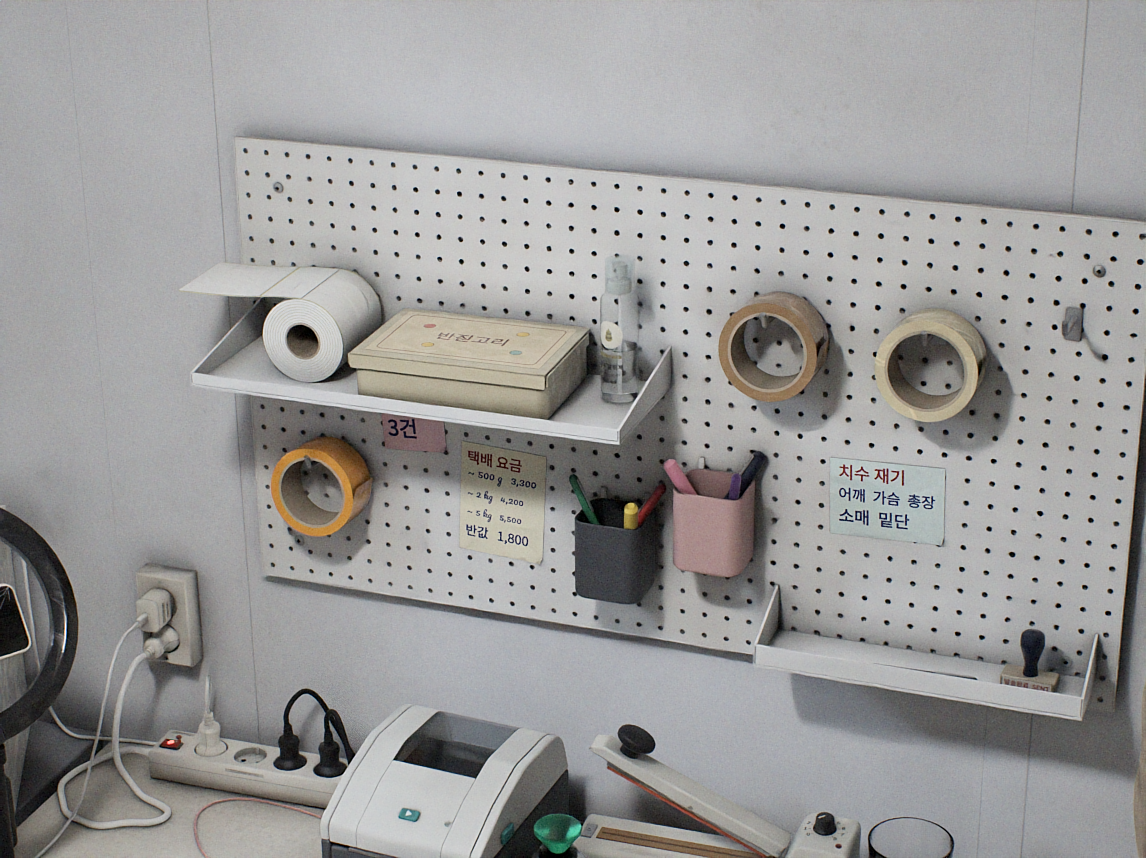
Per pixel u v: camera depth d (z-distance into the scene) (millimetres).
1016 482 2272
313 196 2439
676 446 2393
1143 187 2139
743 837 2421
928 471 2301
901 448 2303
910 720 2437
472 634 2598
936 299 2232
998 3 2125
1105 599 2284
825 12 2187
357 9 2362
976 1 2131
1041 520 2277
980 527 2304
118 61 2488
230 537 2671
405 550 2565
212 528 2675
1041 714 2261
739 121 2258
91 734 2822
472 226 2384
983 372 2212
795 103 2231
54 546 2771
